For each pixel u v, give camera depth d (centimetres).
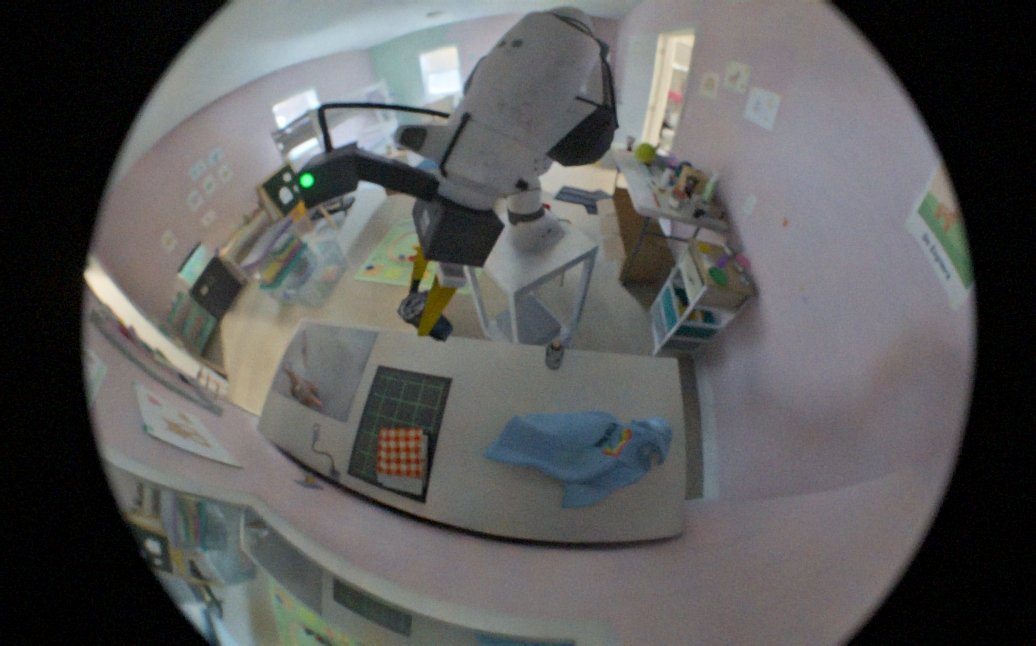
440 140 16.2
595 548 39.9
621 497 43.7
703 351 138.1
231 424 38.3
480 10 199.5
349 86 286.4
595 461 43.4
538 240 84.8
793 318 66.5
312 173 11.3
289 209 168.0
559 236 89.0
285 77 135.3
